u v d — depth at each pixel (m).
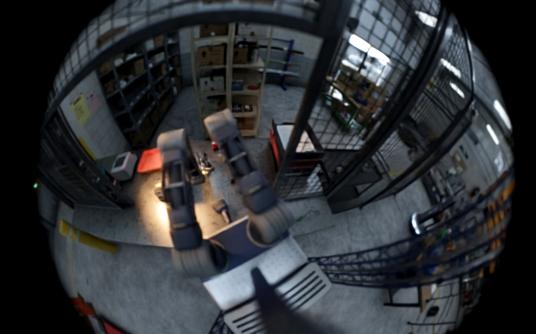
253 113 2.096
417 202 2.487
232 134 0.411
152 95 2.010
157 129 2.255
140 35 0.074
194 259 0.276
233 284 0.433
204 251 0.295
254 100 2.141
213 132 0.403
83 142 0.532
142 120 1.646
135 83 1.448
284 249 0.556
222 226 0.727
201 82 1.462
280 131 0.934
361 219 1.959
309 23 0.149
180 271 0.252
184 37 2.074
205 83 1.496
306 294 0.404
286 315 0.067
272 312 0.084
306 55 3.457
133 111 1.575
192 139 2.254
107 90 0.746
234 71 1.835
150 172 0.793
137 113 1.502
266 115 3.009
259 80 1.846
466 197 1.339
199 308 0.931
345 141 3.053
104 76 0.565
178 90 3.091
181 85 3.263
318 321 1.026
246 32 1.026
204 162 0.904
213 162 0.952
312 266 0.476
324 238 1.709
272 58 3.449
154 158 0.860
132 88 1.343
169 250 1.233
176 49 2.291
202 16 0.105
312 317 1.063
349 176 0.743
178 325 0.681
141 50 1.026
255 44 1.739
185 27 0.111
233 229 0.531
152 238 0.568
